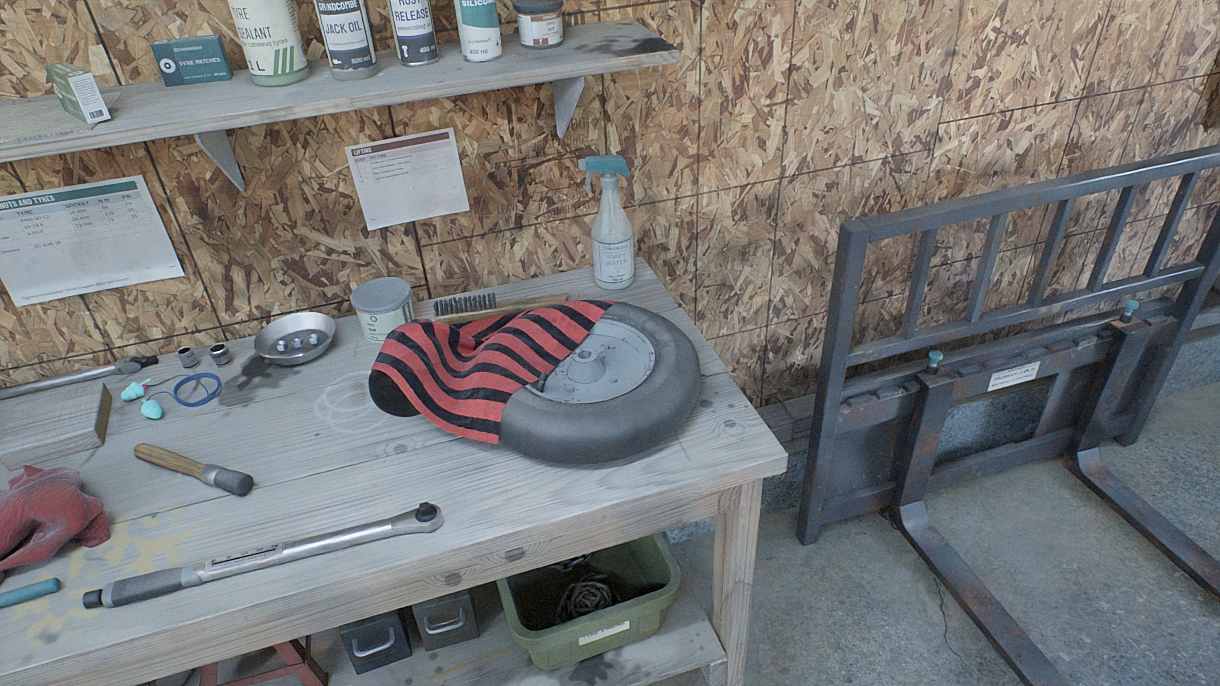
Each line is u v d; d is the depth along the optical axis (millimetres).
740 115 1615
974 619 1892
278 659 1545
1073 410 2225
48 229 1320
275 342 1478
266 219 1429
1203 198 2228
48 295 1377
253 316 1526
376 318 1443
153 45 1176
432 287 1613
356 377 1396
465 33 1215
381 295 1464
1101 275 1885
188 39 1192
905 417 1996
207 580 1036
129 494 1183
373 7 1291
